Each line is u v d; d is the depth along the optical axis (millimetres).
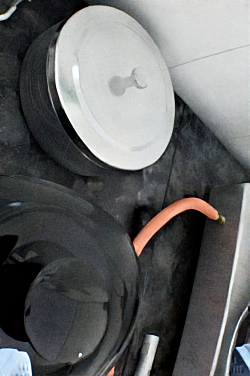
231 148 716
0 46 374
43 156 407
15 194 213
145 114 432
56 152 398
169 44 515
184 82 582
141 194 521
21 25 395
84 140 365
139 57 435
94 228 251
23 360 120
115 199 483
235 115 623
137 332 488
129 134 408
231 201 579
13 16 387
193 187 619
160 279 534
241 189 577
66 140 375
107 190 474
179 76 572
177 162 592
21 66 393
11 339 197
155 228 498
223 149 712
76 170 423
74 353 197
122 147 401
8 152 374
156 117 447
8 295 199
